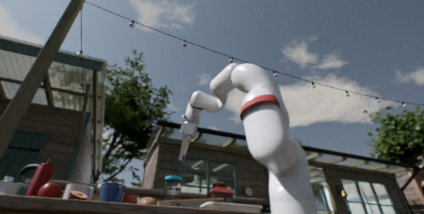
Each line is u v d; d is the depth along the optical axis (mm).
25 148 3000
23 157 2945
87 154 4045
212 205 909
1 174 2777
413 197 5332
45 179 930
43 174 930
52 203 671
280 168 518
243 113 577
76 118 3438
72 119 3401
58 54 2855
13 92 3380
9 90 3327
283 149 481
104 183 844
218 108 1071
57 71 3126
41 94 3421
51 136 3183
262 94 565
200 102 1054
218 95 959
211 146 3946
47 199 672
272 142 488
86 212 697
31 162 2946
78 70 3109
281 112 579
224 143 4104
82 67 2891
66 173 3002
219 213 821
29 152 2996
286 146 485
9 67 3034
